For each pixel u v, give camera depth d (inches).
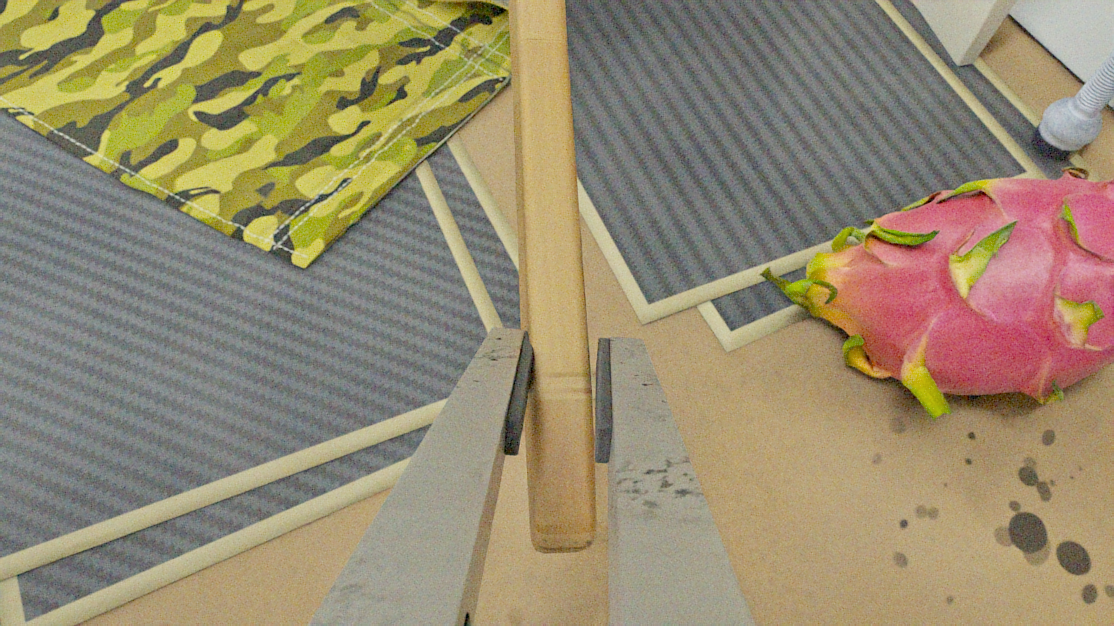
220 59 14.69
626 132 14.62
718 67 15.59
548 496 5.33
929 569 11.16
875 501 11.59
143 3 15.24
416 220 13.38
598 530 11.11
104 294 12.32
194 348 11.99
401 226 13.30
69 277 12.42
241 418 11.51
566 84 6.38
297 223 13.07
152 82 14.31
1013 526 11.52
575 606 10.61
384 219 13.34
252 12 15.33
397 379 11.96
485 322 12.53
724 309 12.96
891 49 16.16
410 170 13.81
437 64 15.05
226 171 13.48
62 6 15.05
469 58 15.18
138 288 12.41
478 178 13.92
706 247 13.50
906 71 15.88
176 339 12.04
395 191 13.64
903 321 11.03
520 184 6.35
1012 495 11.77
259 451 11.29
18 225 12.81
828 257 12.44
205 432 11.37
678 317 12.85
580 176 14.08
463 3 15.85
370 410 11.70
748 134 14.80
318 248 12.86
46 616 10.12
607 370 5.31
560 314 5.64
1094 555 11.42
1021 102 15.70
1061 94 15.90
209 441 11.31
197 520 10.80
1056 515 11.67
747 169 14.39
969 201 10.93
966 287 10.28
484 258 13.13
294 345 12.12
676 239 13.54
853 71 15.78
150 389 11.63
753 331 12.80
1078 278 9.80
